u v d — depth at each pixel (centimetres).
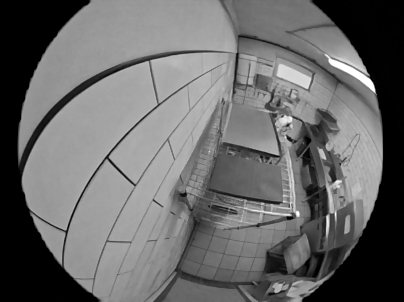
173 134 32.5
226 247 138.8
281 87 198.1
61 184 5.3
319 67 111.3
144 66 14.6
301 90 184.5
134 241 20.3
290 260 65.6
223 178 40.2
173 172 38.9
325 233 56.3
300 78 171.5
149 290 25.0
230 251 132.8
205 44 34.1
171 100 26.5
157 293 32.7
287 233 134.3
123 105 13.9
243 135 57.4
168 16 12.0
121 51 9.3
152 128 22.7
